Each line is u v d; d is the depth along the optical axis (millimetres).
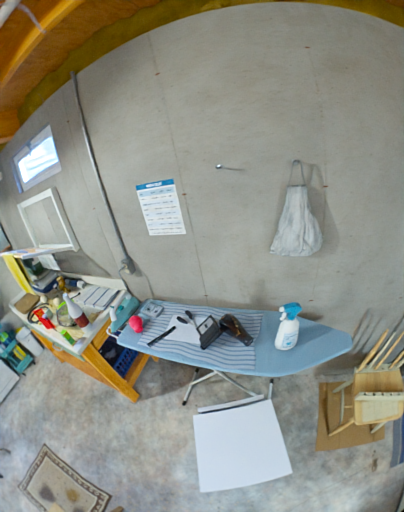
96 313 1207
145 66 613
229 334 870
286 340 729
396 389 578
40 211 1365
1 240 1860
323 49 365
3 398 1257
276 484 614
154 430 1173
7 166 1258
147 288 1341
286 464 439
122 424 1227
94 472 794
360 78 367
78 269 1562
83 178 1036
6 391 1336
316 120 542
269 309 1077
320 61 402
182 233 1007
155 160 848
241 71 536
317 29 317
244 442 589
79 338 1043
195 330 983
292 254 796
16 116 1001
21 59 335
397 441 398
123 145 853
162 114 722
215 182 815
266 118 609
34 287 1654
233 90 589
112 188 1007
